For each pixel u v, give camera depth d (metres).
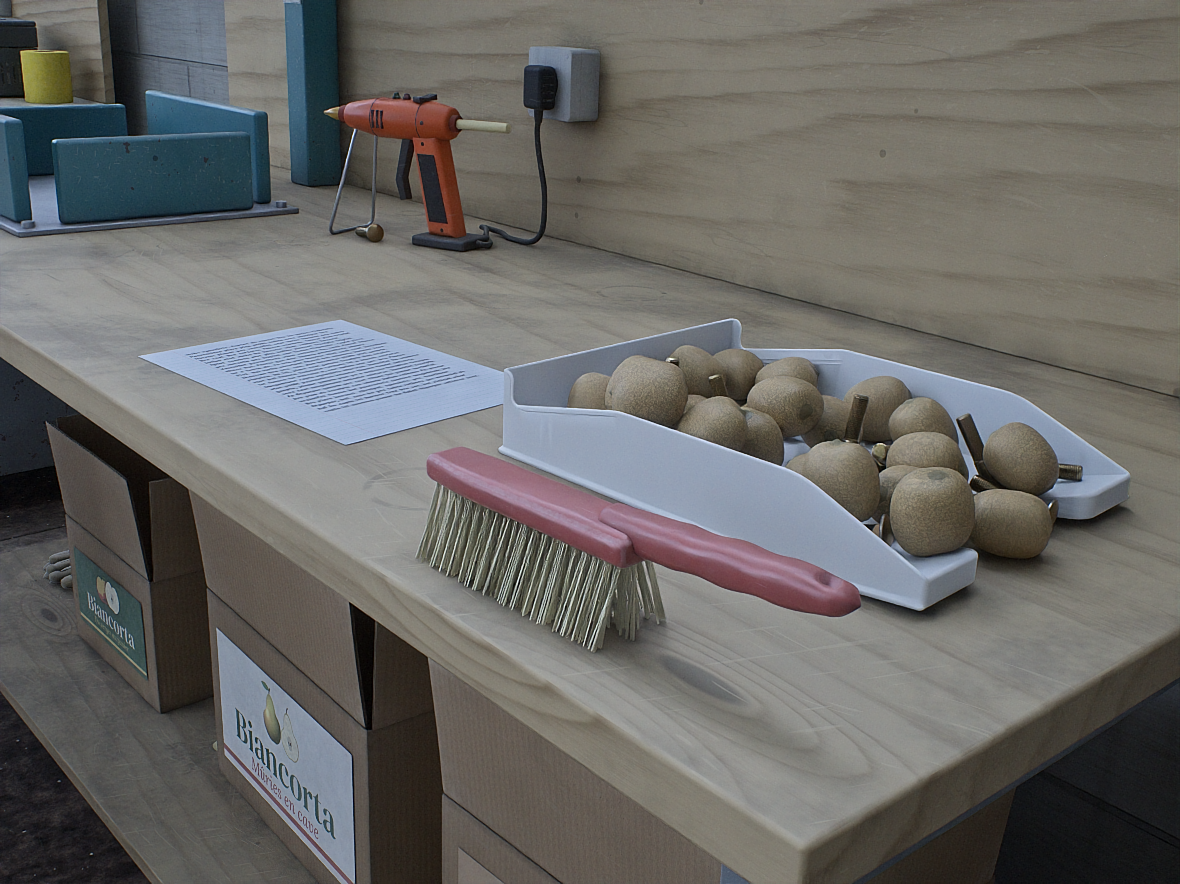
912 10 1.226
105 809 1.584
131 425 0.974
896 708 0.600
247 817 1.580
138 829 1.550
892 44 1.250
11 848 1.819
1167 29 1.049
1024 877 1.418
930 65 1.222
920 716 0.594
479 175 1.802
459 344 1.180
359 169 2.042
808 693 0.610
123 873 1.777
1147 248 1.096
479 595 0.695
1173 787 1.261
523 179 1.728
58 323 1.199
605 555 0.630
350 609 1.241
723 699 0.602
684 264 1.525
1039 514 0.748
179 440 0.912
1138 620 0.696
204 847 1.522
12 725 2.114
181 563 1.746
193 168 1.706
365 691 1.779
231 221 1.731
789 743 0.569
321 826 1.424
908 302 1.293
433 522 0.788
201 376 1.054
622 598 0.651
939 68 1.216
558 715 0.611
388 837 1.349
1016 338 1.207
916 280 1.280
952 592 0.702
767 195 1.407
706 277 1.500
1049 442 0.879
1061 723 0.621
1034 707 0.606
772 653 0.646
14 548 2.759
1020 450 0.803
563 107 1.568
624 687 0.609
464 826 1.178
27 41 2.829
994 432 0.824
